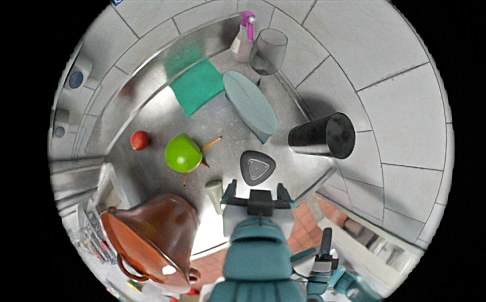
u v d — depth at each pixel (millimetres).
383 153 180
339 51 151
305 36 188
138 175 343
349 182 374
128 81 201
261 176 358
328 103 285
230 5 186
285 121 397
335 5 67
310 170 410
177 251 159
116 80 167
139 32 109
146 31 123
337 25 105
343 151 236
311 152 281
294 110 400
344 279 182
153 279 89
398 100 93
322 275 148
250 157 353
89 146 180
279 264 66
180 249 180
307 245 1408
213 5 163
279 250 79
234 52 322
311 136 251
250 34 225
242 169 354
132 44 124
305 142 282
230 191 201
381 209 223
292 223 125
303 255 371
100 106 166
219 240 380
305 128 287
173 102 356
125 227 102
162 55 225
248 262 70
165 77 316
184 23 180
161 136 354
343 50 141
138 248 99
